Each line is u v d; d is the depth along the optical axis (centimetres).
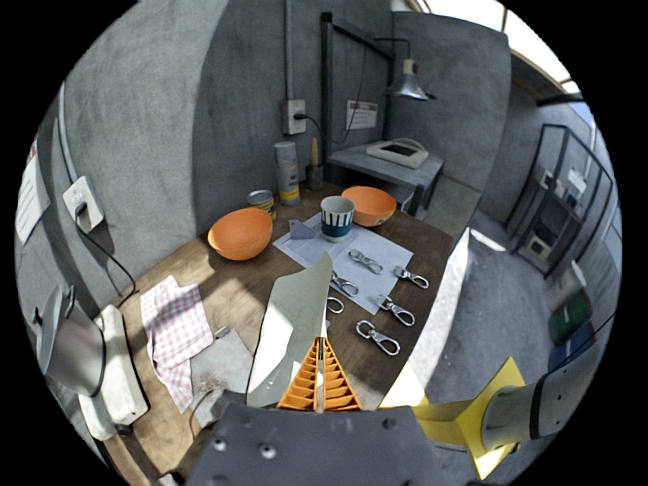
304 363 13.9
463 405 26.0
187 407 17.2
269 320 28.4
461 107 65.8
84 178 13.4
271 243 45.7
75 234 15.9
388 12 40.9
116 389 10.7
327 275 32.0
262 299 34.0
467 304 118.9
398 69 74.4
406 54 63.4
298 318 30.3
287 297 32.6
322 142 70.0
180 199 39.5
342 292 35.2
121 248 29.4
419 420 35.2
